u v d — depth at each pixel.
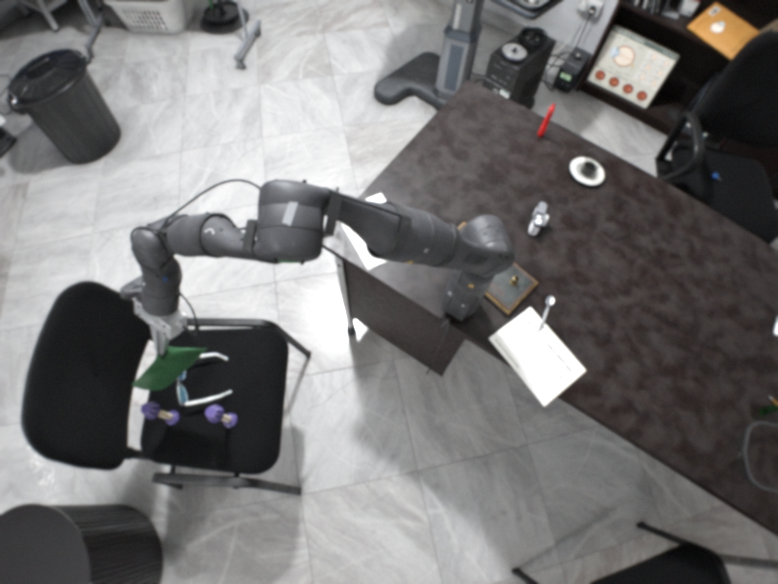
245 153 2.256
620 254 1.192
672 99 2.487
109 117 2.164
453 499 1.584
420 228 0.674
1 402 1.642
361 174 2.219
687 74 2.315
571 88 2.563
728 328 1.107
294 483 1.586
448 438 1.680
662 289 1.150
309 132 2.334
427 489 1.597
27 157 2.219
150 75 2.519
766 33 1.313
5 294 1.855
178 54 2.611
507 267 0.834
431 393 1.754
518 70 1.969
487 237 0.806
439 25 2.816
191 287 1.911
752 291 1.162
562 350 1.062
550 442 1.686
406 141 2.330
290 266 1.975
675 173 1.588
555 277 1.151
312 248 0.559
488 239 0.804
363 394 1.742
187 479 1.178
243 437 1.201
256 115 2.380
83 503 1.504
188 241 0.650
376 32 2.751
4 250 1.956
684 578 1.074
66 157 2.159
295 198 0.544
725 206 1.618
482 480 1.617
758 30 1.900
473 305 1.025
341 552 1.491
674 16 2.002
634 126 2.482
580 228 1.224
